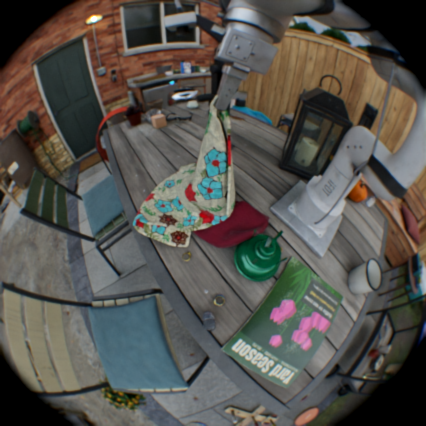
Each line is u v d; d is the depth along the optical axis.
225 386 0.514
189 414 0.344
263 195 0.428
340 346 0.162
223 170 0.244
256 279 0.271
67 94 1.111
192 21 0.069
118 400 0.248
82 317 0.729
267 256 0.244
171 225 0.334
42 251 1.007
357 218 0.371
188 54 1.668
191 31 1.646
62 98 1.091
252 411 0.335
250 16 0.053
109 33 0.711
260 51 0.089
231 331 0.233
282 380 0.147
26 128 0.763
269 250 0.242
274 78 1.556
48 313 0.247
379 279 0.183
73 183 1.613
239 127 0.702
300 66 1.107
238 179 0.467
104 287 0.901
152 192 0.402
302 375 0.145
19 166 0.851
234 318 0.249
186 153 0.556
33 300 0.213
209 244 0.345
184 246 0.339
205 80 1.798
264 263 0.250
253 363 0.184
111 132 0.764
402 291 0.522
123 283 0.934
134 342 0.357
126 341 0.354
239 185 0.452
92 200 0.735
